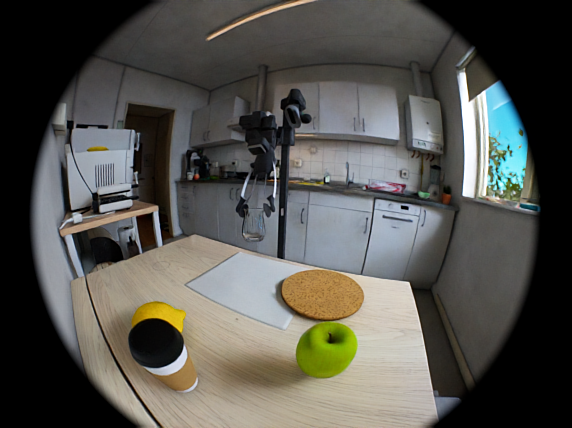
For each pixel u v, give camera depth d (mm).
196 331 239
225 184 2061
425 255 1300
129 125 2688
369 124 1499
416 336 212
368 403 117
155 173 3779
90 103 866
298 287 388
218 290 368
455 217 1108
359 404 119
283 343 242
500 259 459
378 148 1793
